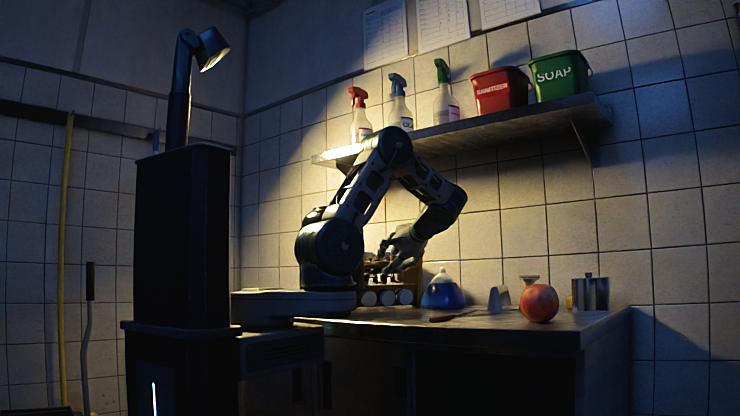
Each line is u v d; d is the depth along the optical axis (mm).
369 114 1905
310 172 2095
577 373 832
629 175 1262
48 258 1650
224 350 771
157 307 807
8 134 1554
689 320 1120
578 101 1138
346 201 975
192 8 2258
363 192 1003
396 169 1108
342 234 937
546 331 836
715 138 1109
